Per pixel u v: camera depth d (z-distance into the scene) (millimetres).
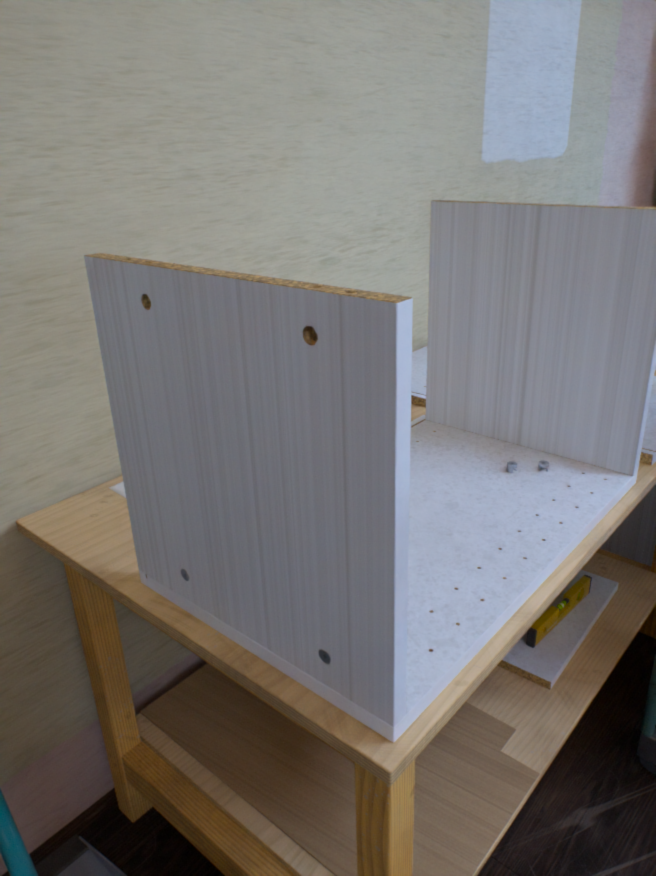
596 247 905
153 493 720
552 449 1046
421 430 1150
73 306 961
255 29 1080
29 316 917
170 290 584
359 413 485
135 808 1175
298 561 590
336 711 620
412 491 956
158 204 1024
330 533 549
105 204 960
